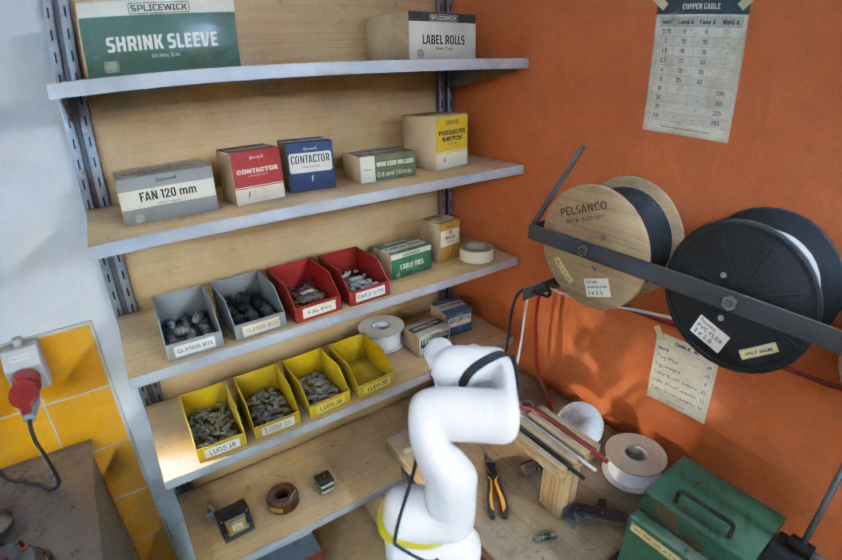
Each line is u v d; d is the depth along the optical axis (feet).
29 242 3.662
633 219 3.331
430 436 2.369
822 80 2.611
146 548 5.082
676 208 3.546
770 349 2.728
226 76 3.028
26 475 3.889
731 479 3.744
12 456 4.002
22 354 3.693
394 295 4.396
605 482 4.051
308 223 4.981
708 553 2.615
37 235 3.683
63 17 3.237
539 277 5.093
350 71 3.487
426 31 4.050
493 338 5.541
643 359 4.247
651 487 2.961
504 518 3.734
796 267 2.509
